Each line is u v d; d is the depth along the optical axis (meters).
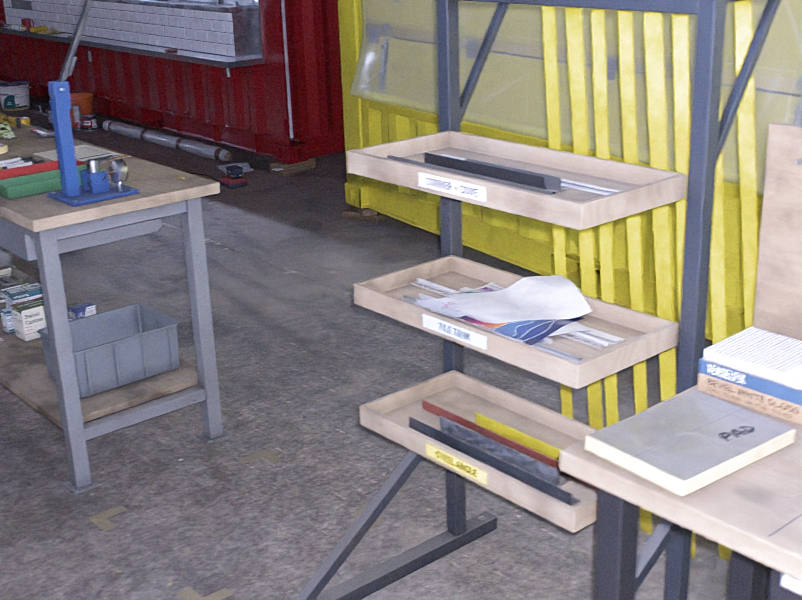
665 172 2.229
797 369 1.863
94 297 5.254
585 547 3.096
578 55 2.706
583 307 2.463
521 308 2.502
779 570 1.500
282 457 3.661
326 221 6.401
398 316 2.516
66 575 3.044
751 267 2.589
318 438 3.784
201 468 3.606
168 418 3.970
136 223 3.687
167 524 3.282
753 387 1.885
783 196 1.964
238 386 4.218
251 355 4.508
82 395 3.618
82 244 3.577
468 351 4.477
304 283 5.354
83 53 9.587
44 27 9.521
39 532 3.262
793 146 1.925
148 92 8.862
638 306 2.862
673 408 1.848
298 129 7.520
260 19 7.350
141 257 5.843
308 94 7.515
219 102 8.055
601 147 2.745
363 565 3.046
